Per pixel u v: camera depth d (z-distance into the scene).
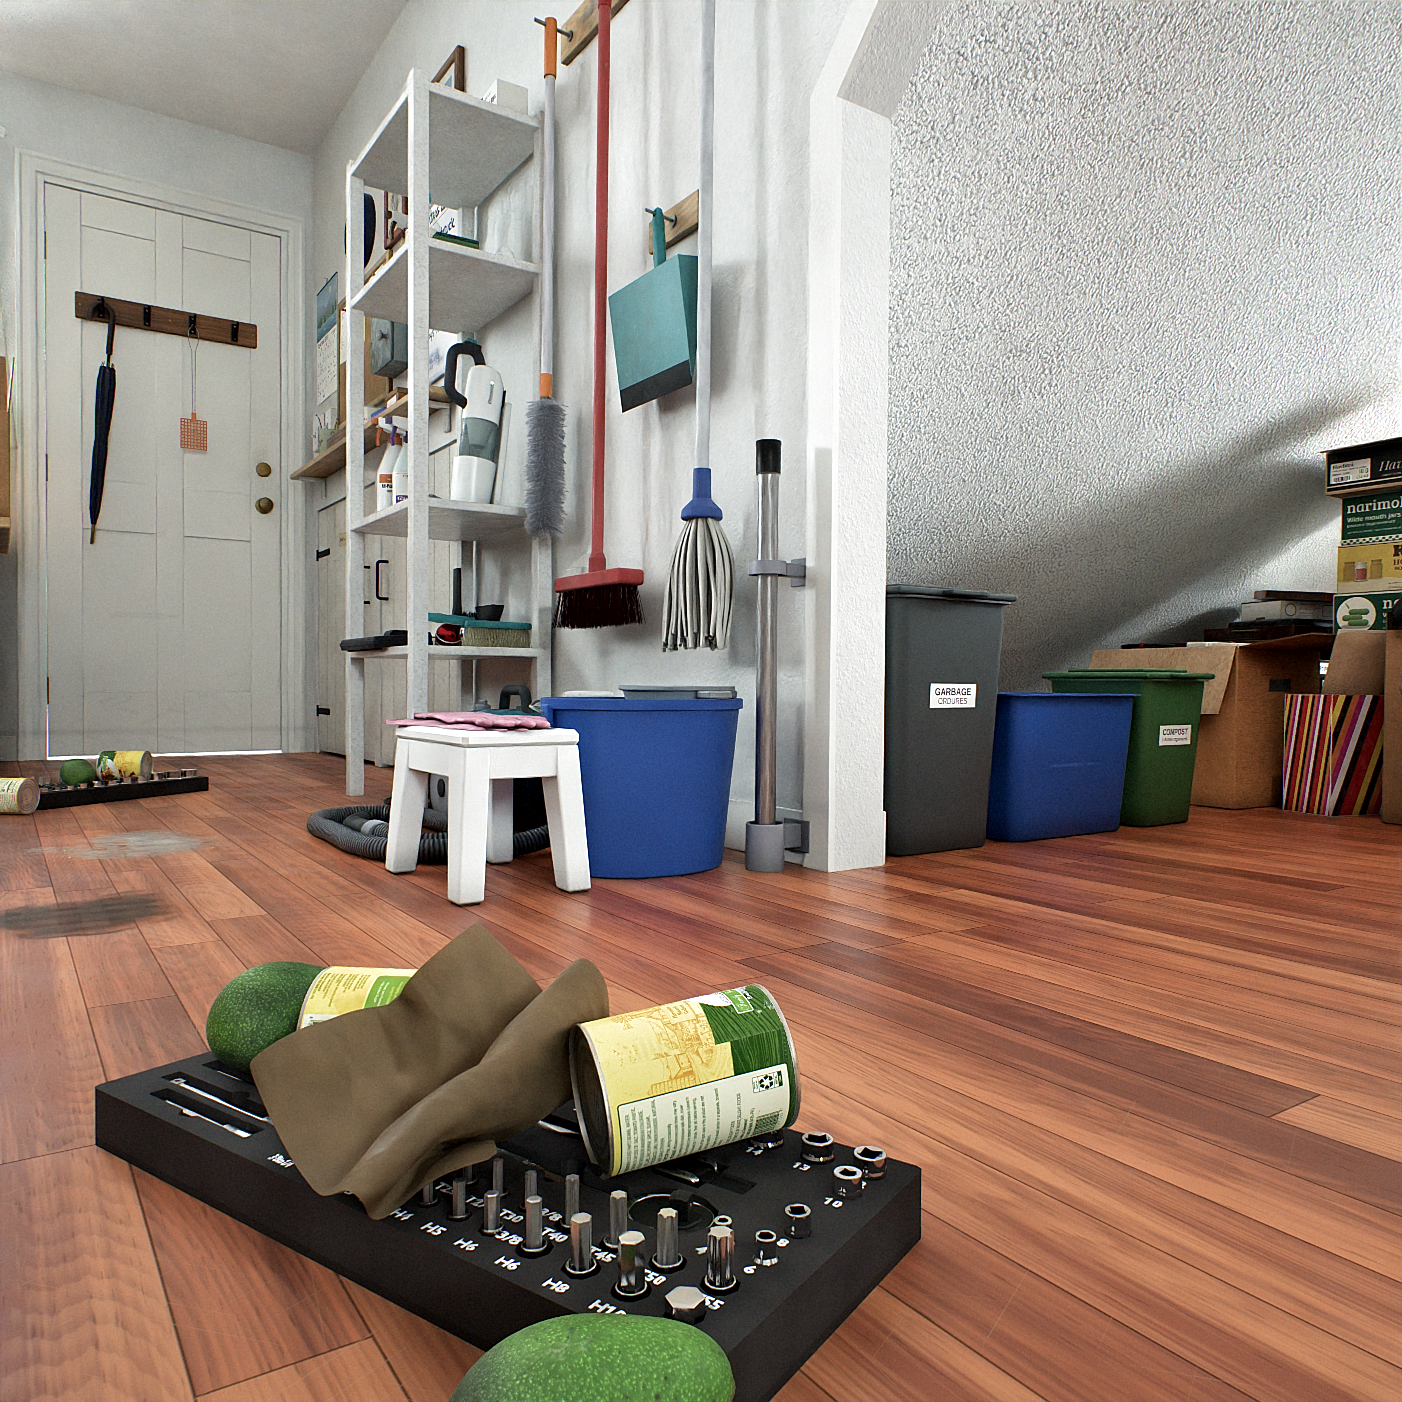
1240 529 2.953
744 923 1.237
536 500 2.216
